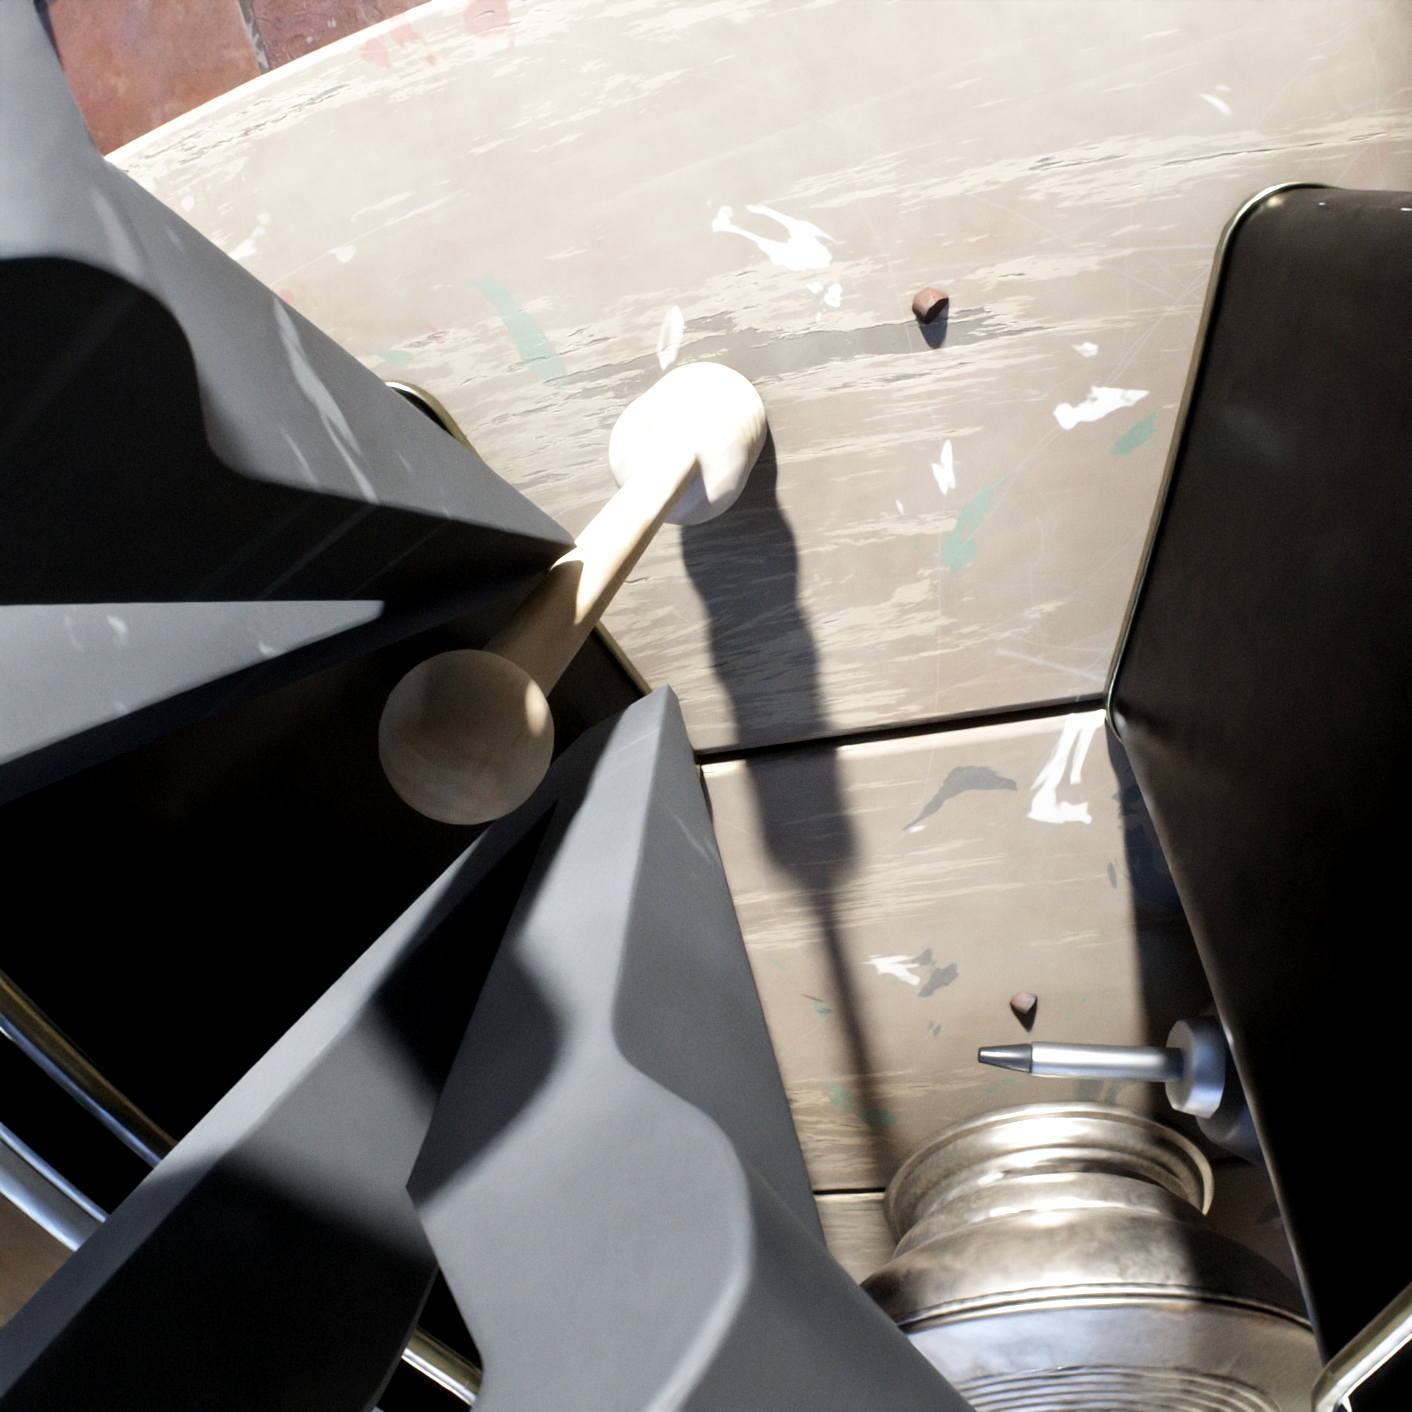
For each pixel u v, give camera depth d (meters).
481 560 0.072
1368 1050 0.073
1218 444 0.129
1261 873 0.100
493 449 0.166
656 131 0.137
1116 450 0.150
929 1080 0.226
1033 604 0.165
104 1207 0.064
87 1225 0.063
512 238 0.148
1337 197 0.104
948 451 0.155
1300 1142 0.080
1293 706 0.099
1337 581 0.092
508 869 0.071
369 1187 0.055
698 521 0.141
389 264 0.153
